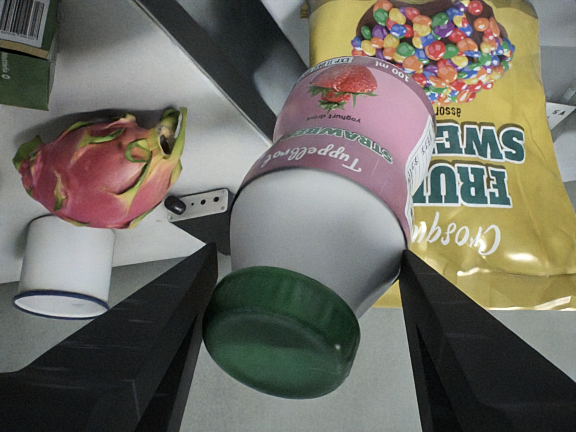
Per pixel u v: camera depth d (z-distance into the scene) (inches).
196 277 5.70
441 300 5.38
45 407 3.73
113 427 4.08
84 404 3.76
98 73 16.80
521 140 12.62
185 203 23.10
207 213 22.51
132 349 4.68
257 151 20.37
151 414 5.35
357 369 24.72
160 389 5.47
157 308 5.19
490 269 12.15
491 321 5.10
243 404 26.07
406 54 13.04
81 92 17.58
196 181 22.32
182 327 5.42
